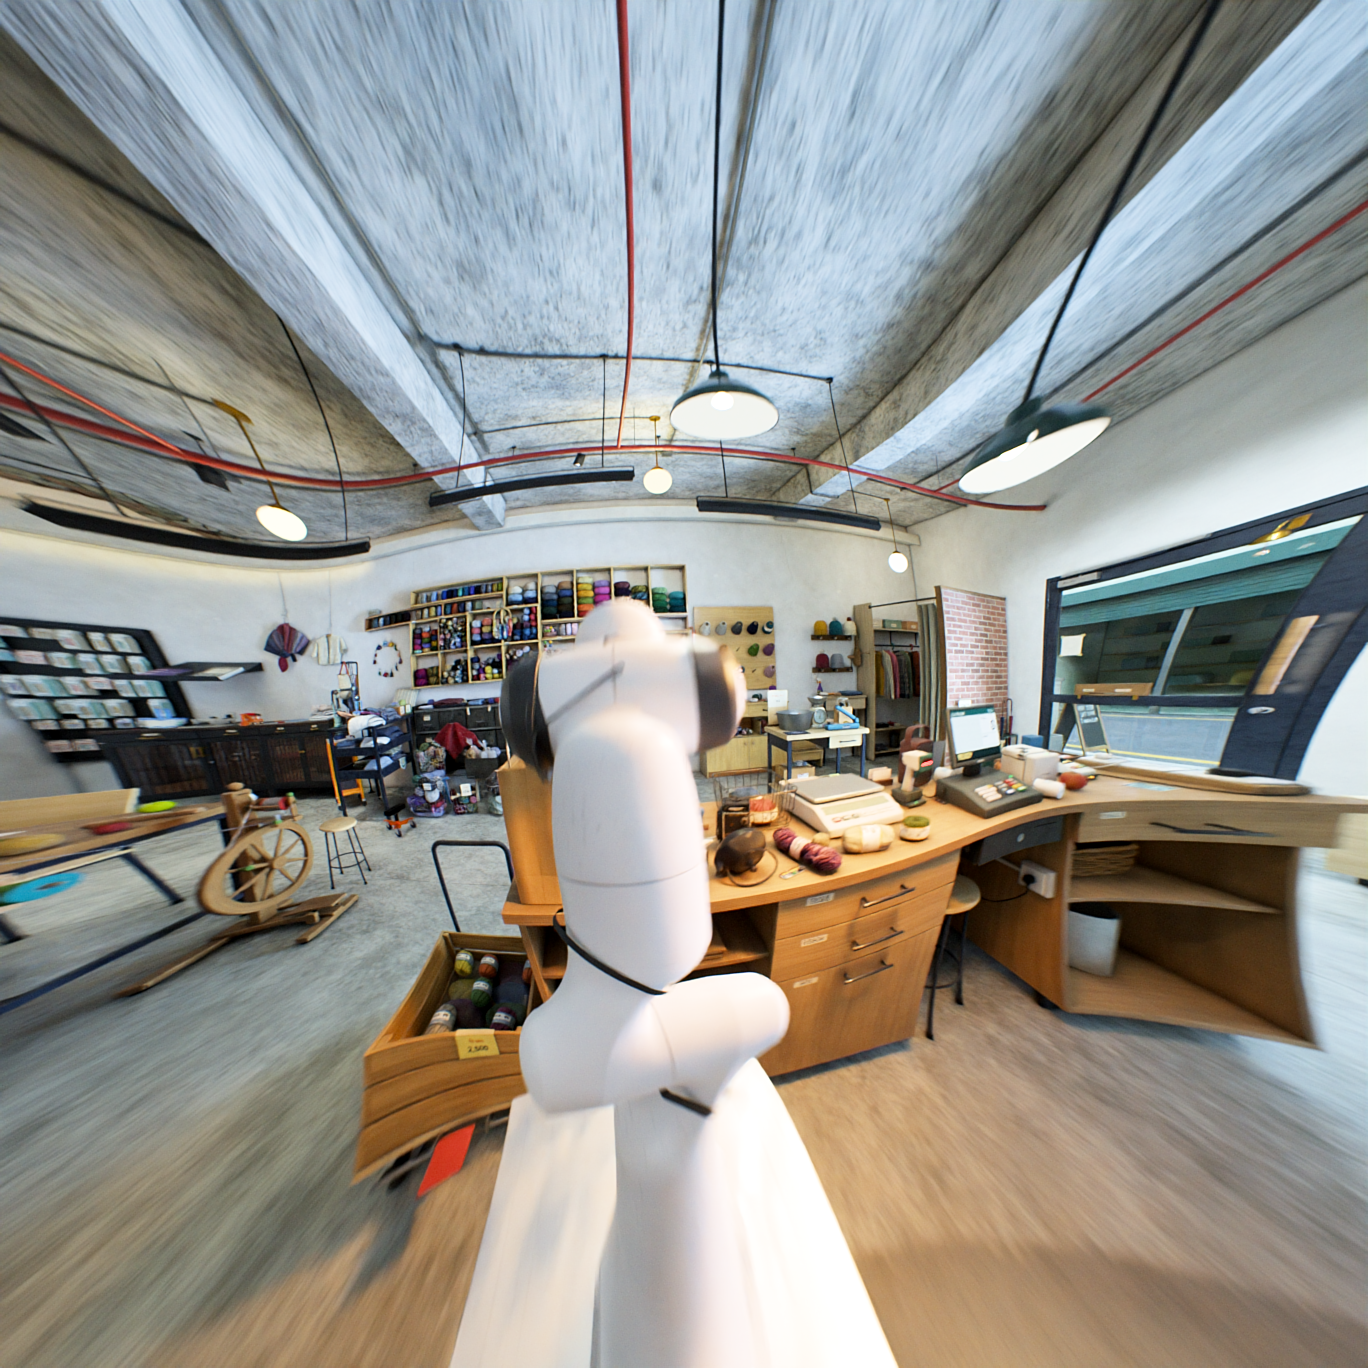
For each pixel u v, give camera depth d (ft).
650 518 16.584
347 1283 2.959
